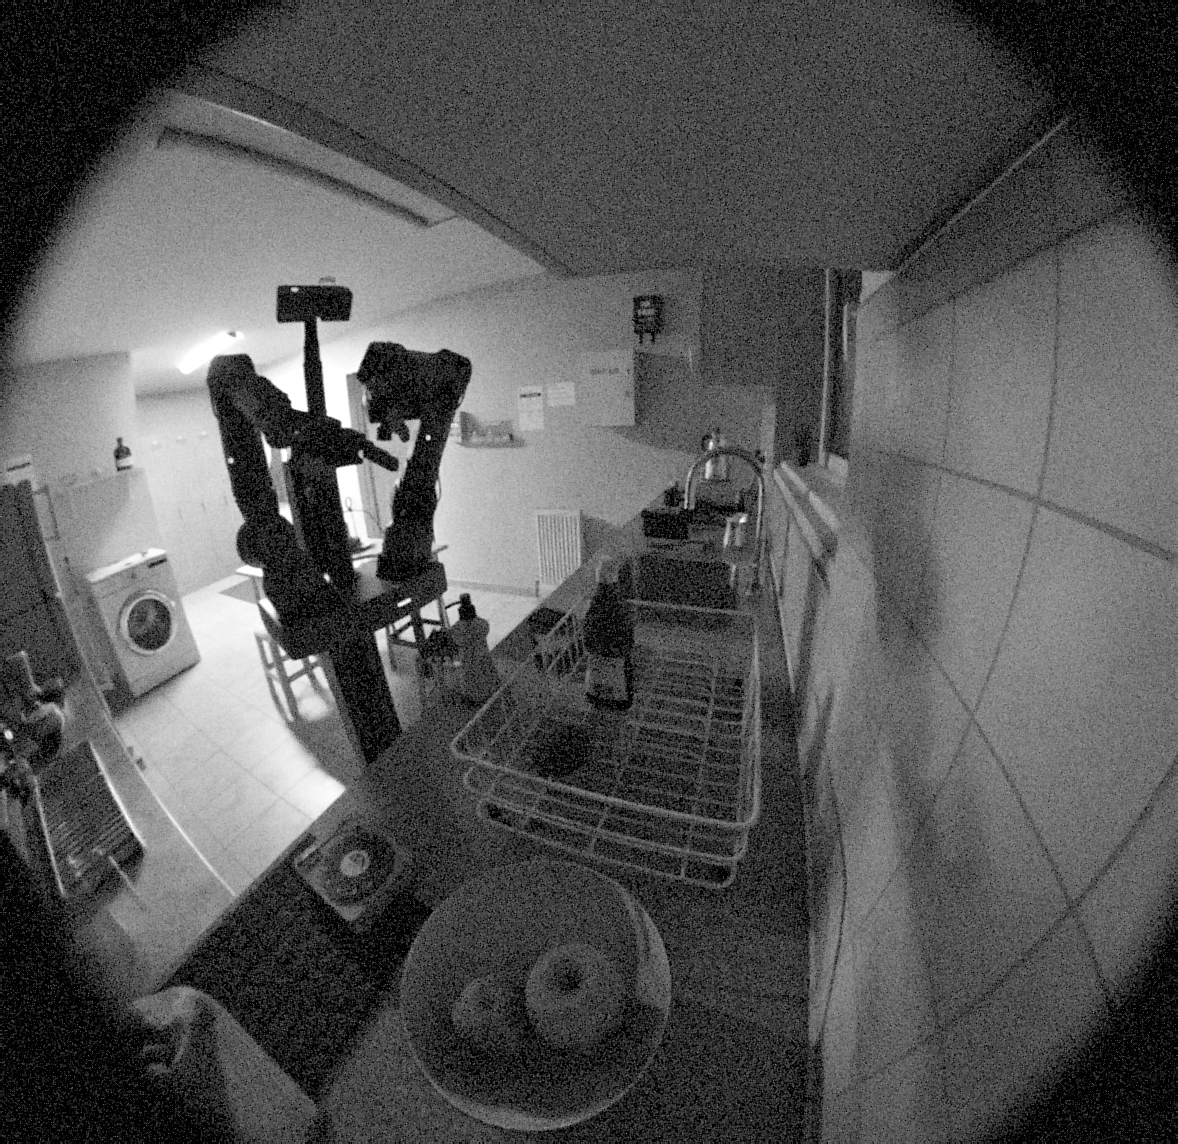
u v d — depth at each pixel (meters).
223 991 0.215
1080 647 0.091
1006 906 0.098
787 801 0.470
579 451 2.871
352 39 0.064
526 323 2.659
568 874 0.337
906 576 0.257
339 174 1.032
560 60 0.093
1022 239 0.101
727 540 1.417
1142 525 0.066
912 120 0.096
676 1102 0.199
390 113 0.105
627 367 2.428
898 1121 0.094
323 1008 0.235
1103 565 0.082
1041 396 0.111
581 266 0.316
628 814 0.471
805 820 0.437
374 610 0.885
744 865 0.396
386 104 0.099
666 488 2.646
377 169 0.141
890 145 0.116
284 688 1.895
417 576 1.001
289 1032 0.206
